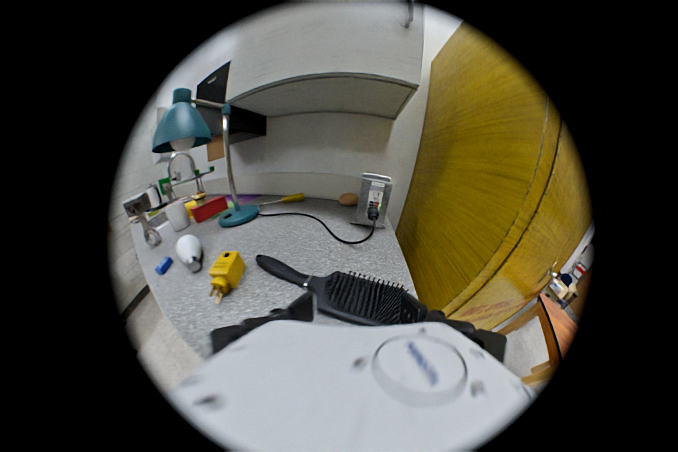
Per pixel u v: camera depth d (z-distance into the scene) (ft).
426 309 0.227
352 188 1.694
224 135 0.564
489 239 0.412
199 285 0.374
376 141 1.335
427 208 1.096
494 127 0.266
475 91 0.261
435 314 0.210
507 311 0.915
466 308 0.677
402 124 1.155
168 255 0.395
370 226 1.207
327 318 0.449
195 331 0.207
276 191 1.788
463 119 0.471
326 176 1.625
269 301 0.455
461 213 0.638
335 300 0.472
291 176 1.644
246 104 0.616
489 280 0.466
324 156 1.502
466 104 0.386
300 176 1.641
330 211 1.411
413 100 0.932
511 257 0.370
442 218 0.849
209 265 0.499
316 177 1.640
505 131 0.213
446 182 0.796
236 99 0.476
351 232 1.061
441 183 0.866
